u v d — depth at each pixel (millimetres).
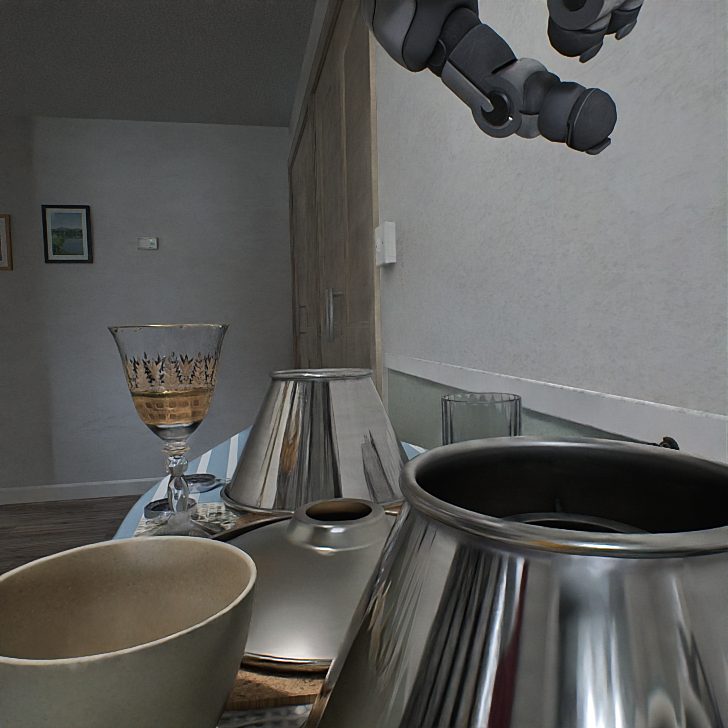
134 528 491
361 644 162
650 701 117
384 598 160
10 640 223
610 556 124
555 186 608
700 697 118
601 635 122
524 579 131
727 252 395
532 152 653
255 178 3735
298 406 527
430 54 259
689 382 433
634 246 489
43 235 3495
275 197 3767
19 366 3534
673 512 205
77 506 3479
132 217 3606
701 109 413
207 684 193
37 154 3481
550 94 245
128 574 261
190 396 429
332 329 1956
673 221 444
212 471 679
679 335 442
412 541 157
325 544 343
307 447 512
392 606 155
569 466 220
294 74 2966
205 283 3715
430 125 994
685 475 192
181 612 259
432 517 148
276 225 3779
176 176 3641
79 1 2264
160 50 2678
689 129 425
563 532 127
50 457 3600
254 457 533
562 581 127
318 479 501
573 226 577
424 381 1078
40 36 2527
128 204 3597
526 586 130
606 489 219
